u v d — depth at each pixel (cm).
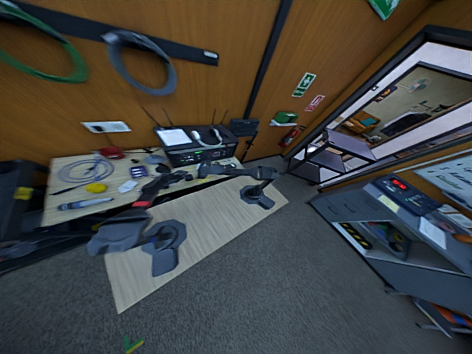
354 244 157.3
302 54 80.4
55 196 62.2
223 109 94.3
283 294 115.5
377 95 217.8
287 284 121.2
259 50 68.0
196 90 73.5
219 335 91.0
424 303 122.8
